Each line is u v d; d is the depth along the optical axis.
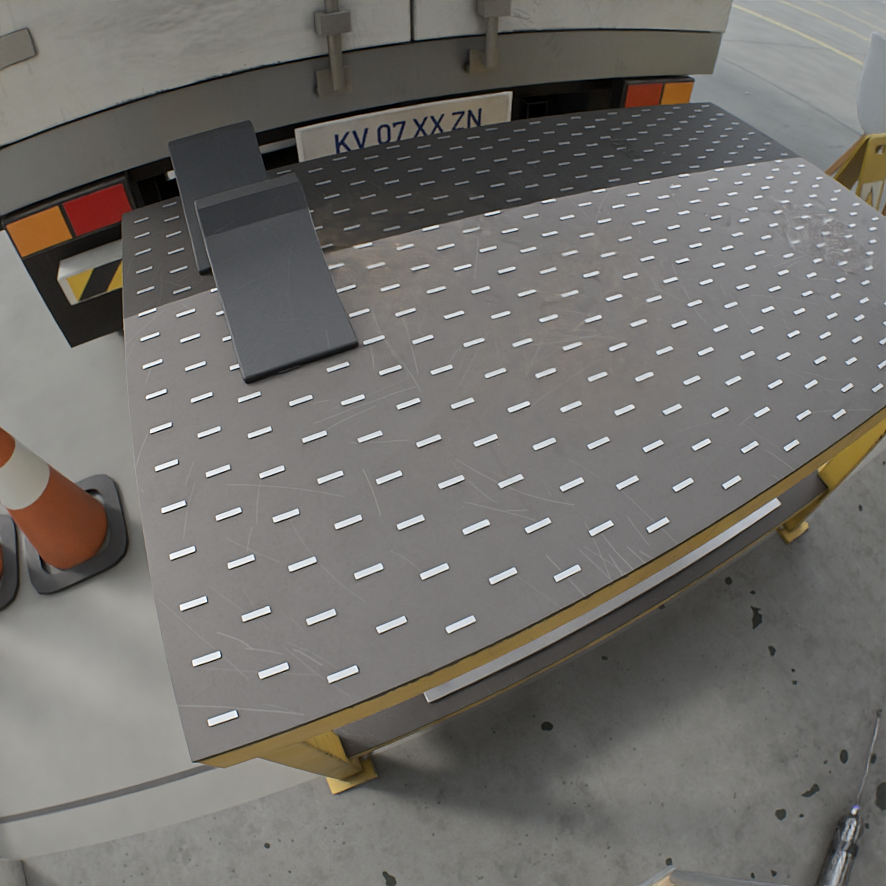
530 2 1.017
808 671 0.974
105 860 0.745
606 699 0.977
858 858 0.705
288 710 0.338
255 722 0.332
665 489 0.448
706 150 0.875
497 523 0.431
